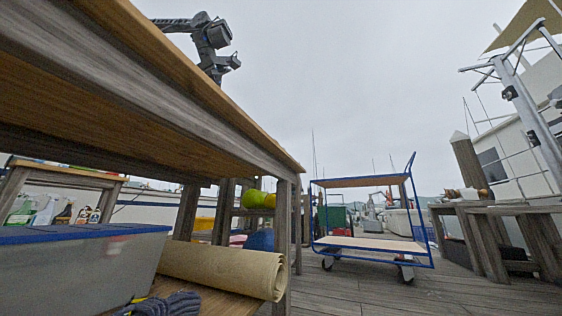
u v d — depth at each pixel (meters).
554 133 0.756
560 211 0.796
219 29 0.494
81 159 0.680
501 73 1.342
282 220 0.834
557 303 0.942
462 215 1.537
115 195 1.783
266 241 1.211
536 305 0.925
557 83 2.474
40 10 0.185
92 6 0.214
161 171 0.982
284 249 0.785
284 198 0.869
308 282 1.240
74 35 0.210
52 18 0.193
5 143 0.521
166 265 0.696
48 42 0.189
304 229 2.691
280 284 0.599
